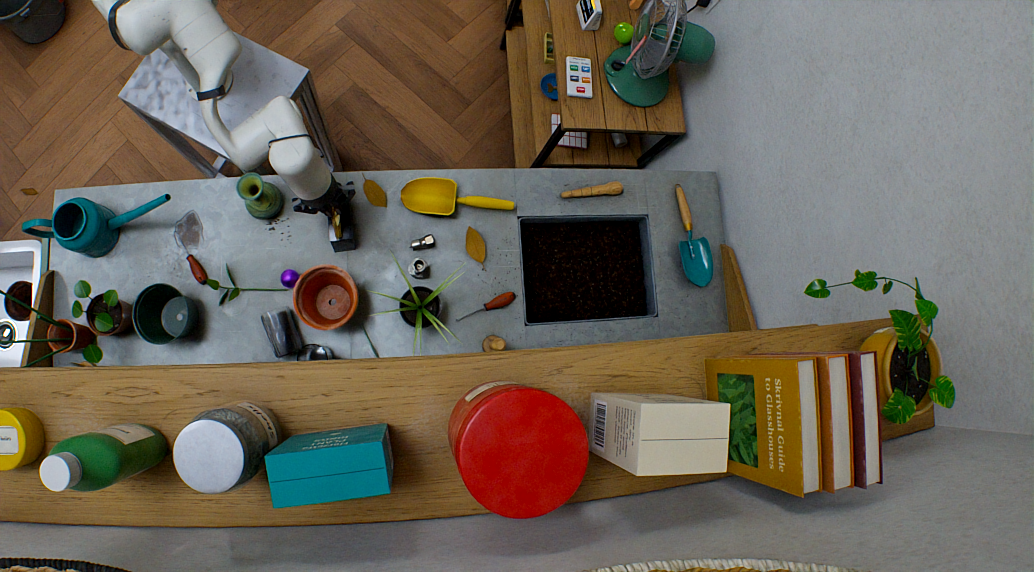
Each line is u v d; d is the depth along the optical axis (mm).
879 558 366
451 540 536
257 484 572
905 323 641
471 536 546
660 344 677
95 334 1100
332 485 468
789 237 1162
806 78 1057
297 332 1189
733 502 573
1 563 287
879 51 849
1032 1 554
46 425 532
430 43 2291
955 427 728
